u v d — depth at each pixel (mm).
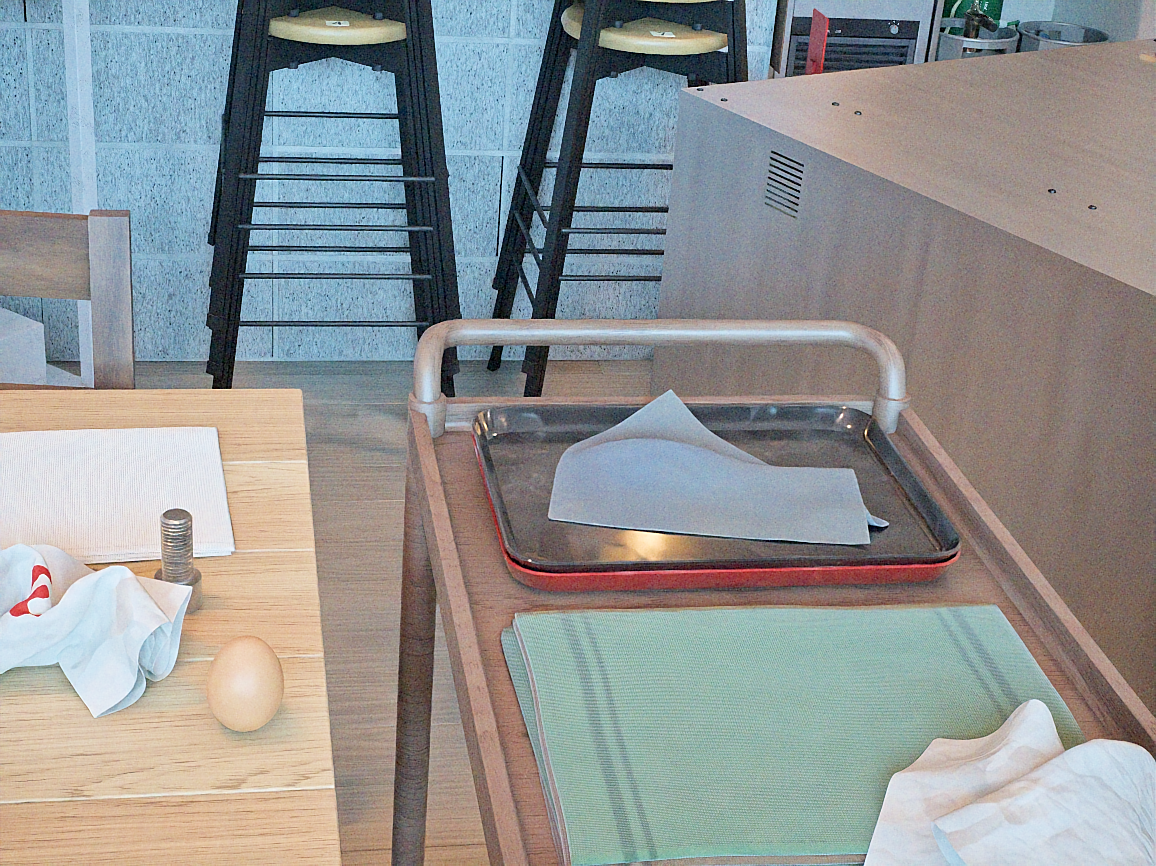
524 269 3249
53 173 3025
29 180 3024
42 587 1047
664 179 3218
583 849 955
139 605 1031
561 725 1056
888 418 1474
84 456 1309
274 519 1253
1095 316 1747
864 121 2159
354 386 3174
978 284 1870
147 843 933
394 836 1588
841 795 1017
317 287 3197
